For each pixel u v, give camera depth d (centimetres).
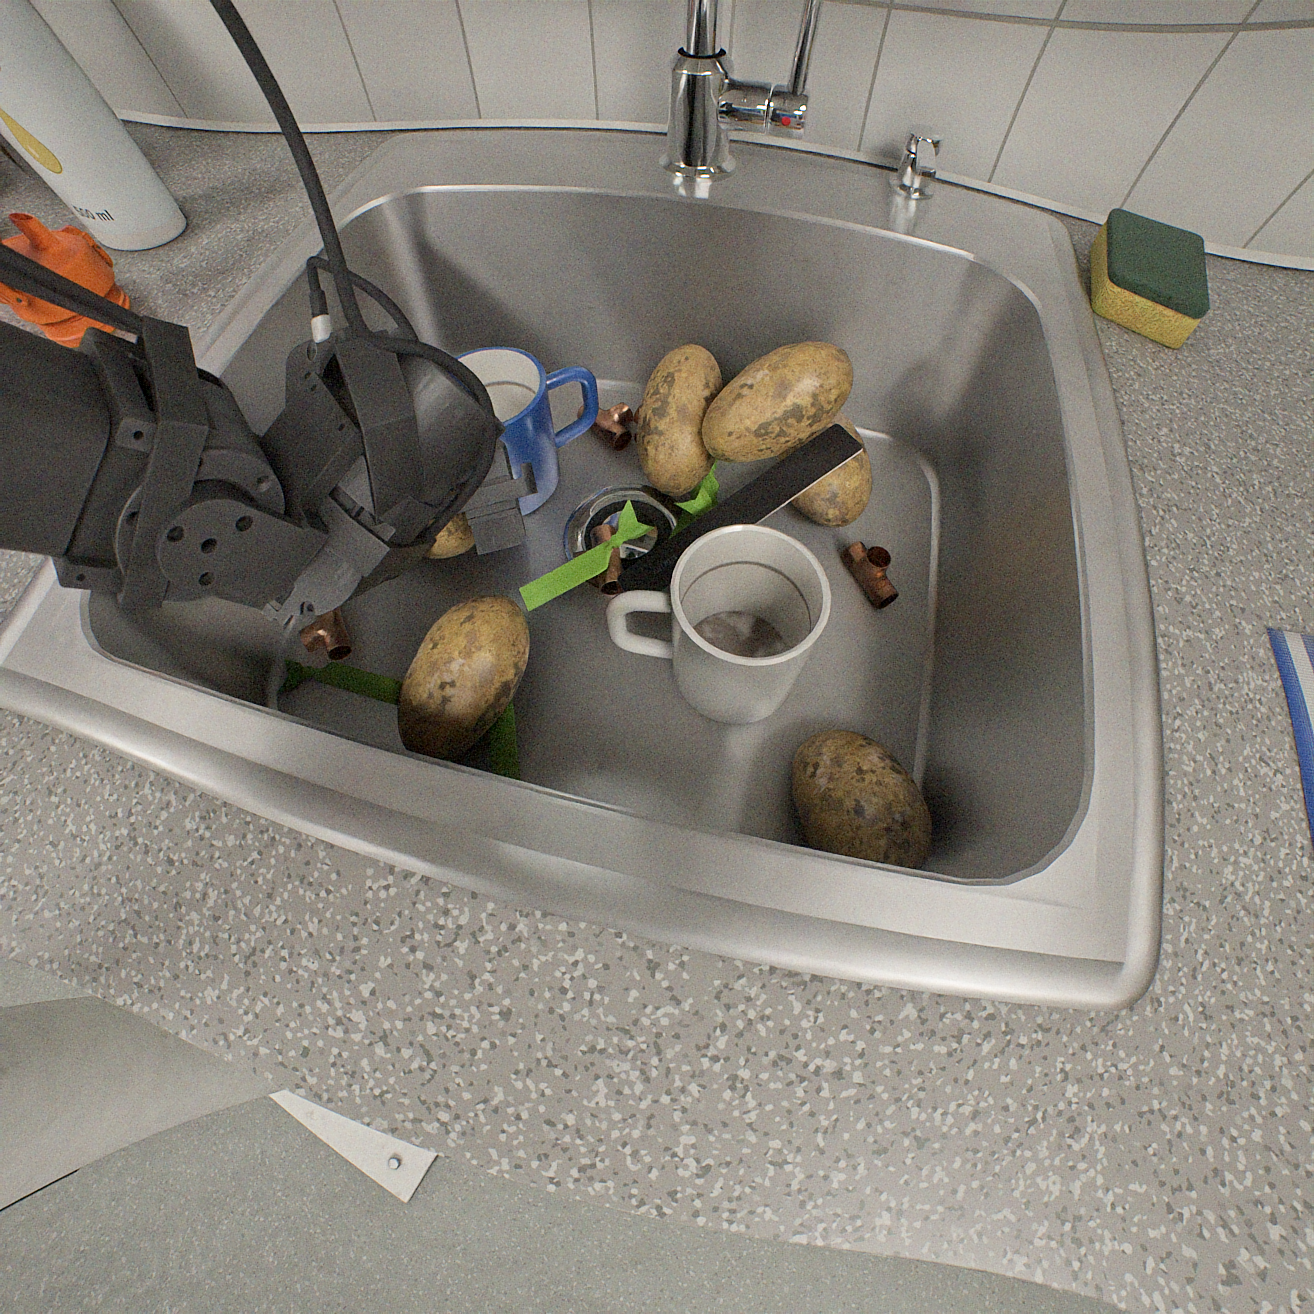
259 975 20.1
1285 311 35.8
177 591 19.2
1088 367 31.7
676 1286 82.7
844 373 38.5
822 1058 19.5
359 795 22.6
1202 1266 16.4
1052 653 27.8
